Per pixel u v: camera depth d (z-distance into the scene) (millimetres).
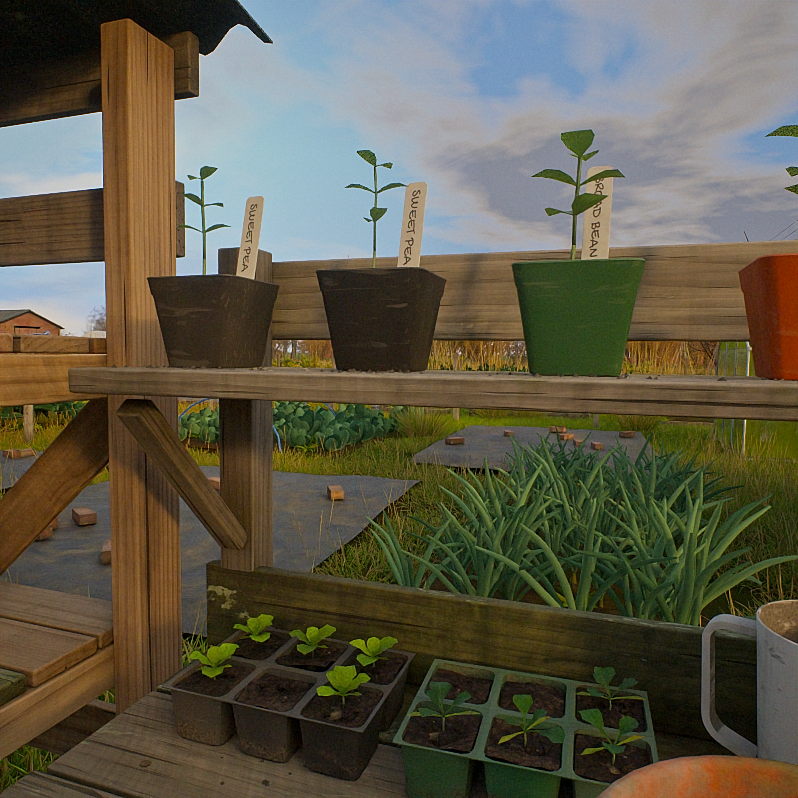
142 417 535
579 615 584
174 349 558
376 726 524
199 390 477
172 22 728
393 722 578
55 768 508
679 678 556
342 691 519
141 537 702
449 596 627
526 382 395
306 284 702
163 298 550
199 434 8306
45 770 1633
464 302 644
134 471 692
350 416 8598
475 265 638
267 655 607
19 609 773
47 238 808
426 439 8172
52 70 788
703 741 553
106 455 800
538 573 2252
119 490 700
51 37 777
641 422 9243
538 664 597
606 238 497
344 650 625
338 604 664
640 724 506
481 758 451
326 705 527
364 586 654
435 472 6245
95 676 696
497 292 632
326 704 528
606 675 540
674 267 577
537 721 482
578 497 3404
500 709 514
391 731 564
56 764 512
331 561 3349
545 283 437
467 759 457
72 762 515
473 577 2613
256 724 517
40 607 780
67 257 799
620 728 460
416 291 477
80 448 814
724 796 292
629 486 3560
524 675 571
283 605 687
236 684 553
